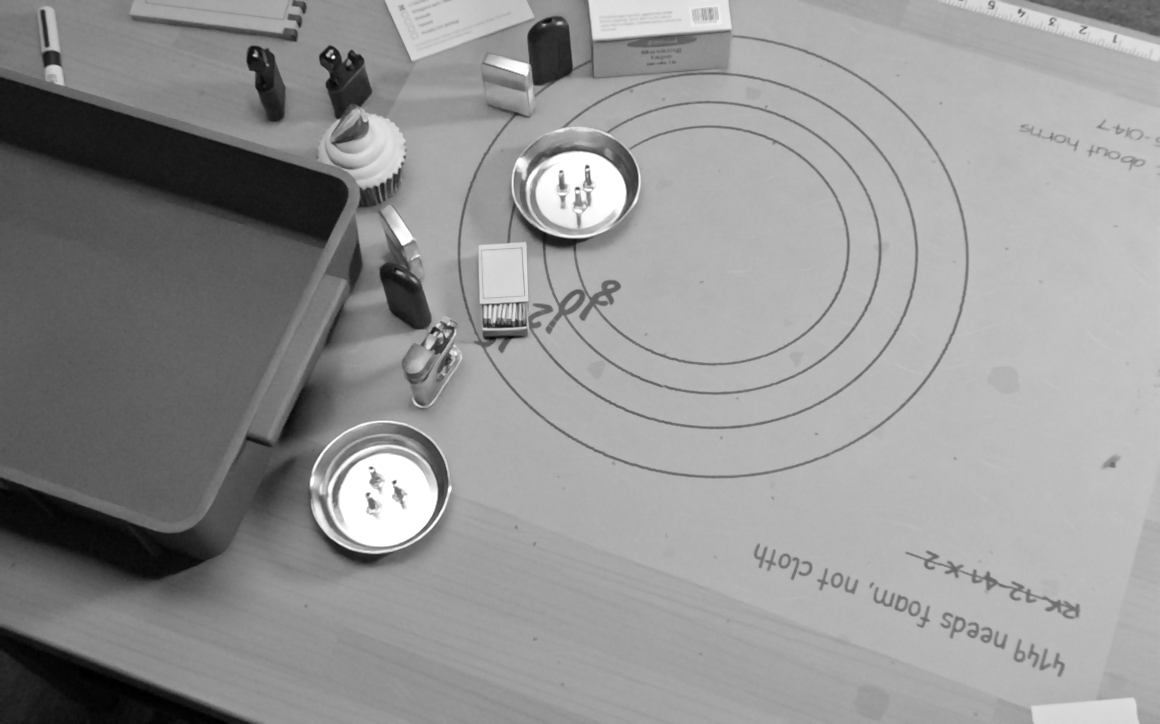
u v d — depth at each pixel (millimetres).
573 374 1146
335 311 1069
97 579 1089
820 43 1266
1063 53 1256
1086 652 1047
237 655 1063
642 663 1053
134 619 1076
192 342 1161
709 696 1042
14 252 1199
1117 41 1259
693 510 1098
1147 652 1046
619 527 1094
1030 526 1086
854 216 1196
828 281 1173
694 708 1039
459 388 1143
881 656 1050
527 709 1041
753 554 1083
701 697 1042
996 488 1099
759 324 1159
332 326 1156
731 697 1041
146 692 1198
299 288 1178
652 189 1211
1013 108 1234
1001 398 1128
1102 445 1110
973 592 1067
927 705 1035
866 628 1058
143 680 1058
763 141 1227
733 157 1222
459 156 1229
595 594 1074
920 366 1141
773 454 1114
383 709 1044
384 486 1111
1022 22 1269
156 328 1167
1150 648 1047
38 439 1131
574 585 1077
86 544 1100
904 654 1050
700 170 1218
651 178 1216
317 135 1242
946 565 1076
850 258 1181
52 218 1211
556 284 1178
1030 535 1083
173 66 1274
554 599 1073
